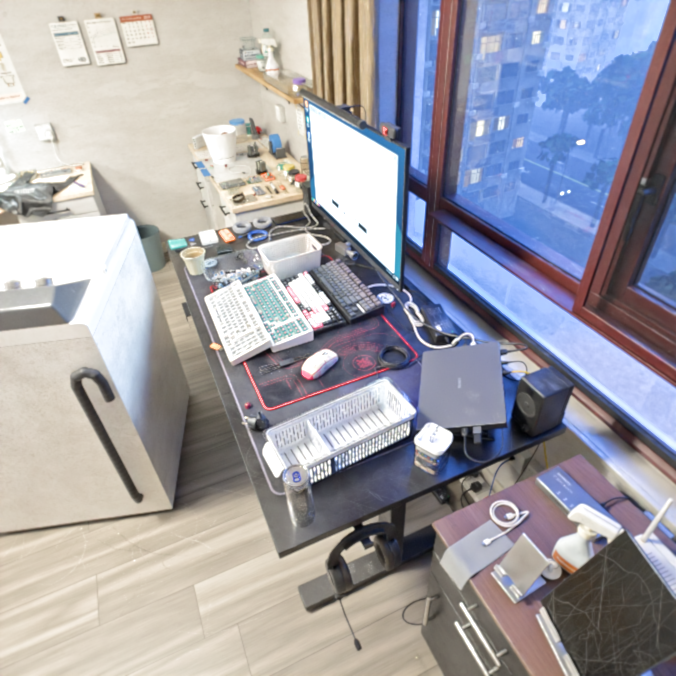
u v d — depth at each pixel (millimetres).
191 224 3640
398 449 1238
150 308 1954
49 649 1590
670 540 1063
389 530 1179
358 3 1764
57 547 1865
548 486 1152
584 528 940
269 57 2697
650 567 782
